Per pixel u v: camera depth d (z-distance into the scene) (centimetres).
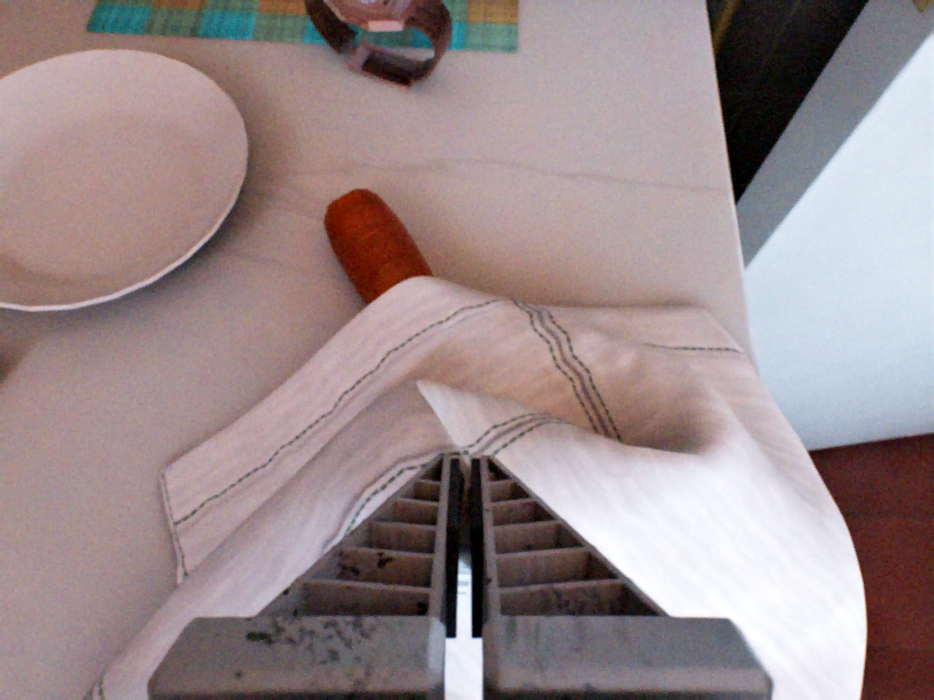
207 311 24.3
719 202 26.6
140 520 21.1
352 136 27.9
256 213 26.1
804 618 17.8
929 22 25.4
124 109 27.6
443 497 12.1
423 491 12.9
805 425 91.1
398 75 29.4
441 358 20.6
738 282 25.0
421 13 25.5
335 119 28.2
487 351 20.3
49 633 19.7
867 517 107.4
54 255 24.6
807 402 78.5
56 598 20.1
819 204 35.9
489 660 7.2
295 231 25.8
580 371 19.6
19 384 23.0
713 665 7.1
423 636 7.5
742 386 21.9
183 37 30.2
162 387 23.0
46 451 22.0
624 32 30.6
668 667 7.0
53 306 22.0
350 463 16.0
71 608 20.0
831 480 109.9
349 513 15.7
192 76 26.7
